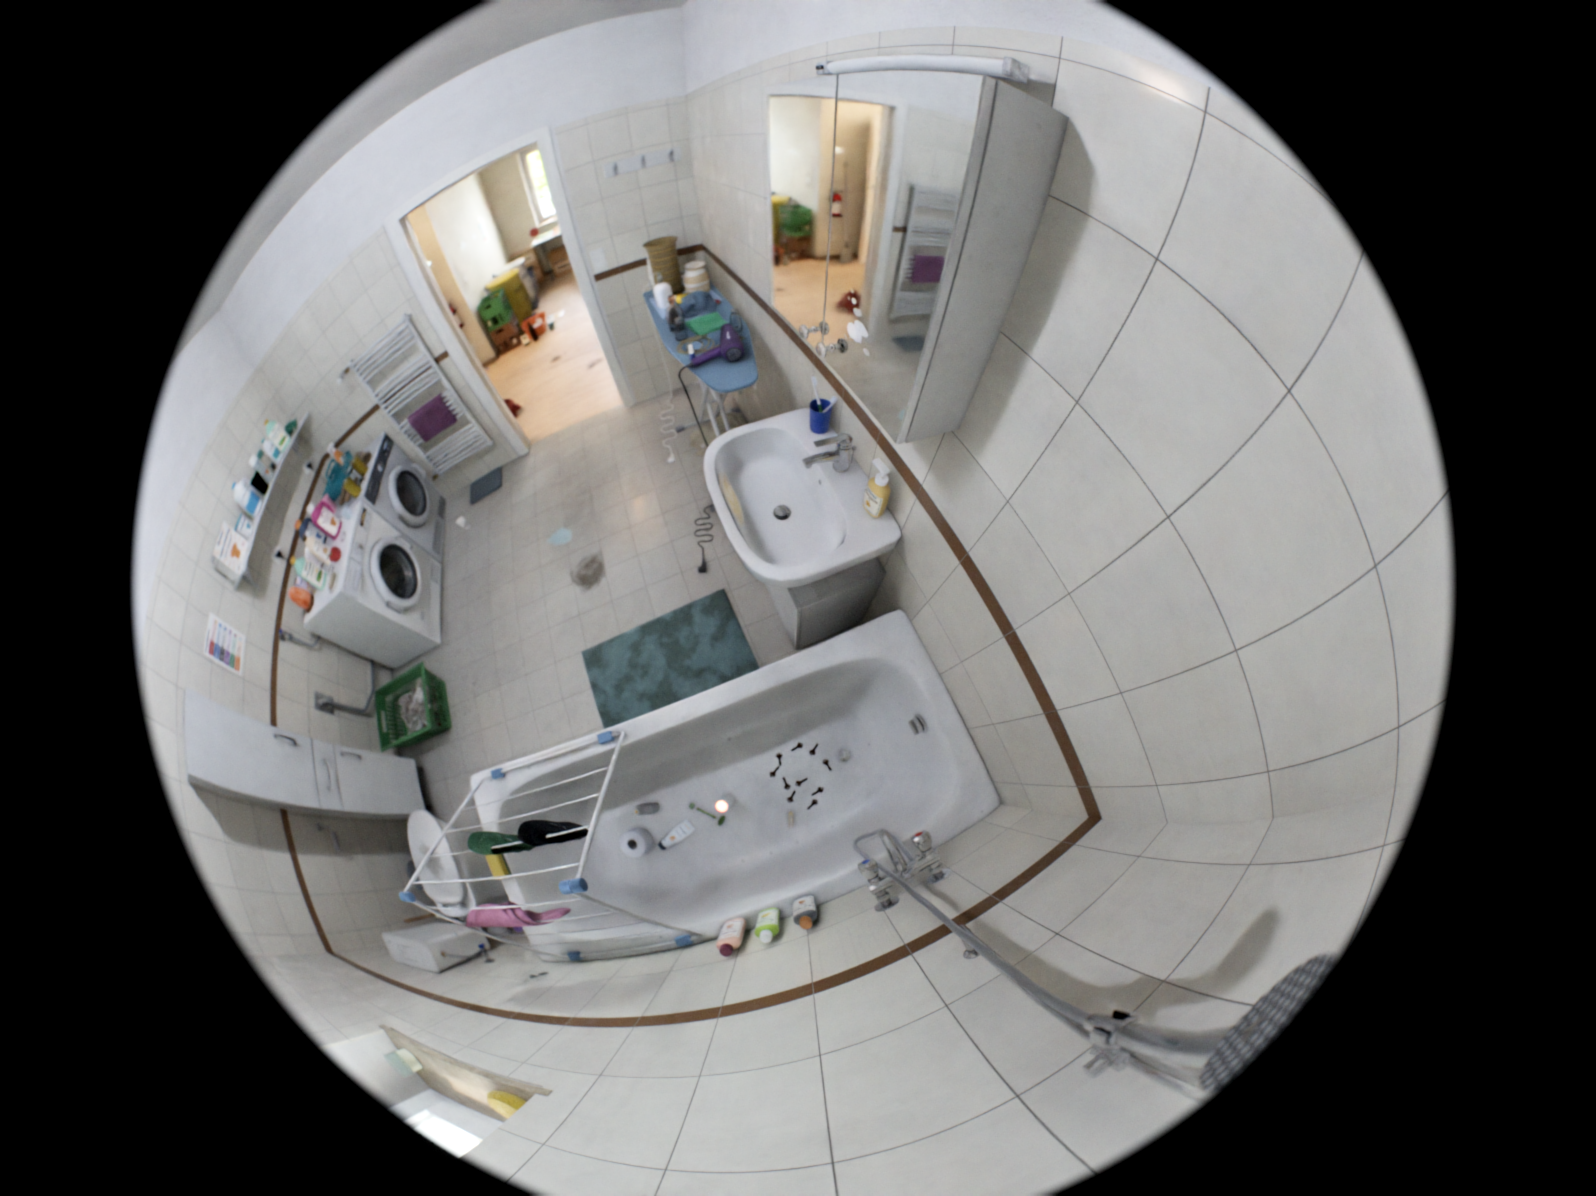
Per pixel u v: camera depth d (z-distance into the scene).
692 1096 0.186
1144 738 0.450
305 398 0.787
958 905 0.594
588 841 0.599
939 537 0.915
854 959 0.547
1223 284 0.123
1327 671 0.113
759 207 0.912
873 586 1.374
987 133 0.172
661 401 2.504
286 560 0.827
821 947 0.644
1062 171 0.199
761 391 1.839
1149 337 0.257
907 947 0.520
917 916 0.628
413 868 1.005
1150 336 0.255
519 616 1.853
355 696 1.249
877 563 1.315
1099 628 0.518
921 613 1.166
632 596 1.908
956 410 0.626
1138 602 0.426
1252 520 0.214
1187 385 0.240
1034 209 0.269
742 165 0.825
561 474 2.251
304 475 0.991
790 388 1.449
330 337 0.696
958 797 1.023
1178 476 0.304
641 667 1.751
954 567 0.900
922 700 1.175
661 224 1.447
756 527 1.237
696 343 1.355
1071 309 0.339
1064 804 0.704
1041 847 0.634
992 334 0.475
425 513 1.827
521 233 3.215
